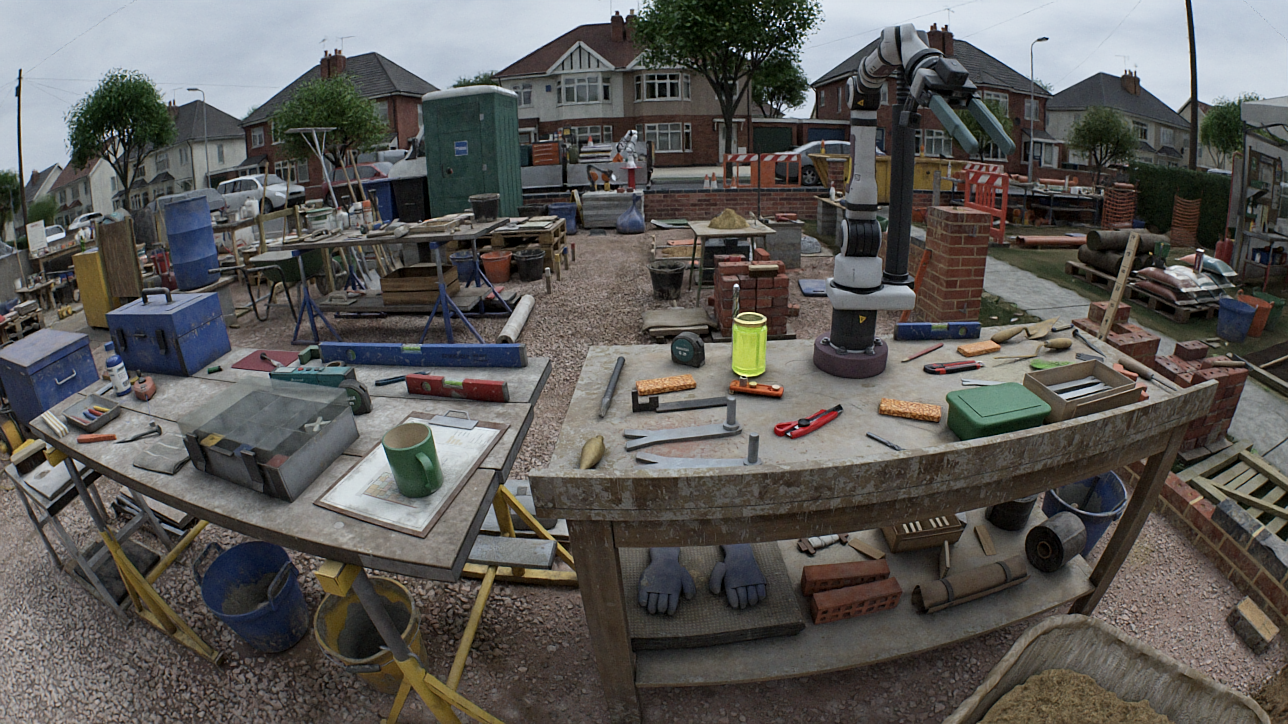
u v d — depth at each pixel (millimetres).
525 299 3875
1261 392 1669
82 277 2961
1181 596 826
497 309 3997
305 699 773
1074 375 832
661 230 7346
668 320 3365
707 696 972
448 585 1302
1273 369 1807
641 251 6005
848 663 834
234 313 3584
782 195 8035
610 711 861
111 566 831
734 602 954
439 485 684
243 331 3392
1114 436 654
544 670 1041
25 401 1179
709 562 1105
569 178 9591
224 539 1249
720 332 3320
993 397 755
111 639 589
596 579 725
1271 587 555
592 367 1105
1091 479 1275
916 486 654
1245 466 1162
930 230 3194
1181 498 1117
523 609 1246
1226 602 690
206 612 907
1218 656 540
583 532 695
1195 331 2690
